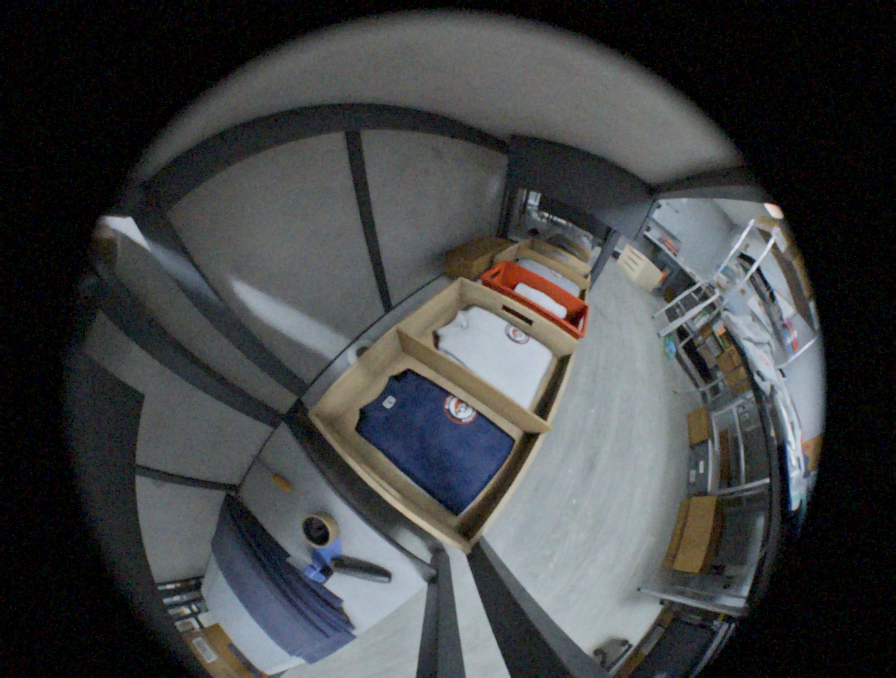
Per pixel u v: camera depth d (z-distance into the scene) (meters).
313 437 0.618
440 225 0.597
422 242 0.603
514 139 0.195
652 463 0.530
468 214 0.654
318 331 0.500
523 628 0.056
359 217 0.342
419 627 0.295
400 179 0.314
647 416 0.648
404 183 0.335
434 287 0.676
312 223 0.256
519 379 0.453
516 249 0.750
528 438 0.426
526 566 0.420
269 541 0.264
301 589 0.200
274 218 0.170
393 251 0.535
